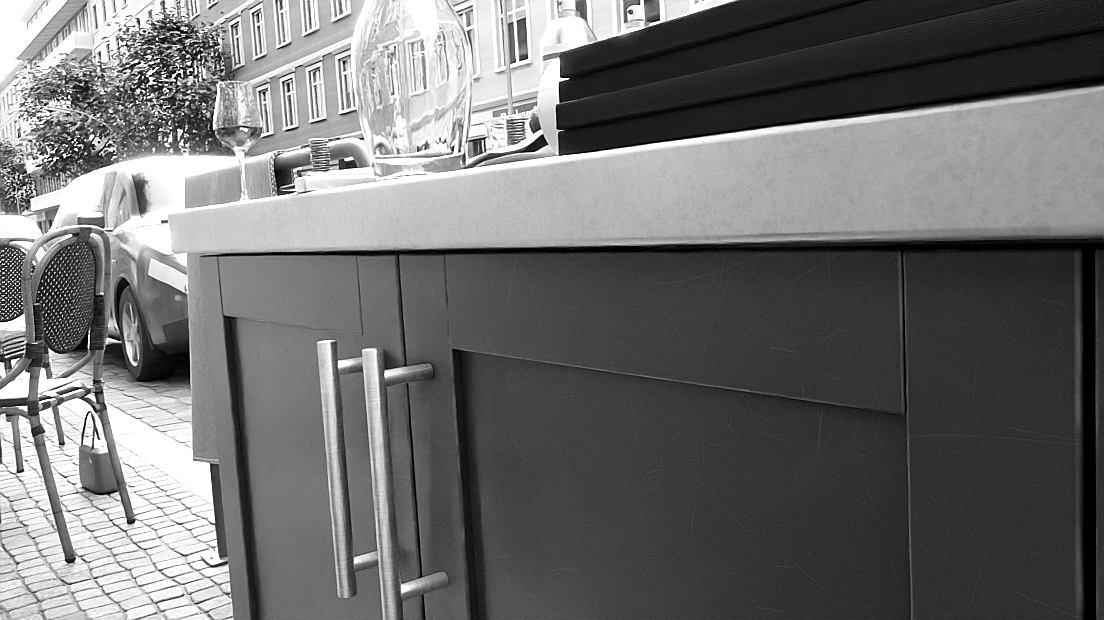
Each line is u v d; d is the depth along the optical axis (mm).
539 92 467
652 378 413
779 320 345
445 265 532
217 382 888
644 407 419
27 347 2521
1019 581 282
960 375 290
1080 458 265
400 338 583
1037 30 239
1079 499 266
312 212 621
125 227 6169
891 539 324
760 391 355
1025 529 279
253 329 814
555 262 449
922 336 299
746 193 325
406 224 520
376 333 609
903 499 319
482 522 541
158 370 5795
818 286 329
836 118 294
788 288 340
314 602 766
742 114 324
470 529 550
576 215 400
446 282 533
